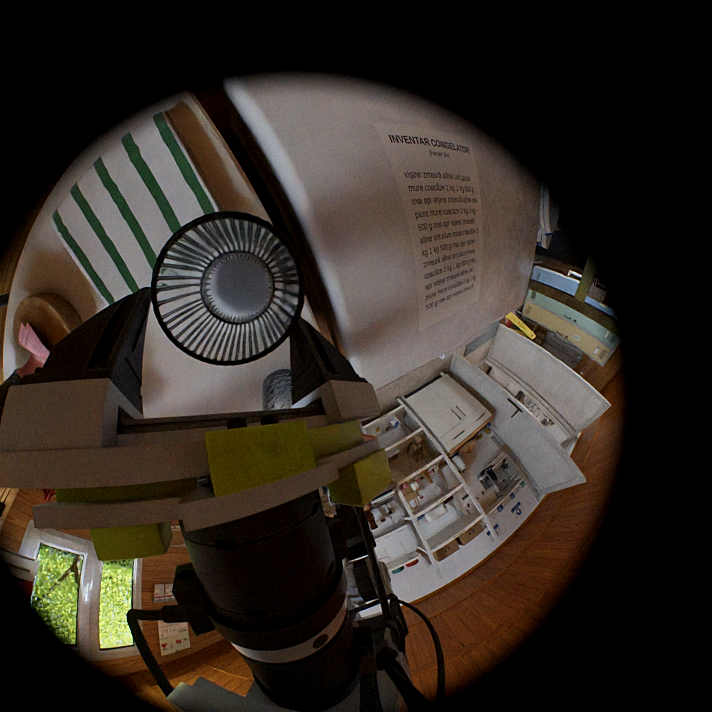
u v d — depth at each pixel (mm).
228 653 451
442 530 1014
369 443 79
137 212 51
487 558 588
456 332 238
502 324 1358
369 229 113
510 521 641
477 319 223
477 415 1166
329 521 68
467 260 133
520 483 702
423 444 1651
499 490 890
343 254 132
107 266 68
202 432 50
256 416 70
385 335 215
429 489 1360
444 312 201
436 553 764
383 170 61
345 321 192
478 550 699
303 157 55
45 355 59
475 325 234
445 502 1096
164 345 151
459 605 364
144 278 92
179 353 164
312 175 70
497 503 771
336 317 197
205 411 231
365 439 499
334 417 78
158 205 55
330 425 81
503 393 941
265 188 105
